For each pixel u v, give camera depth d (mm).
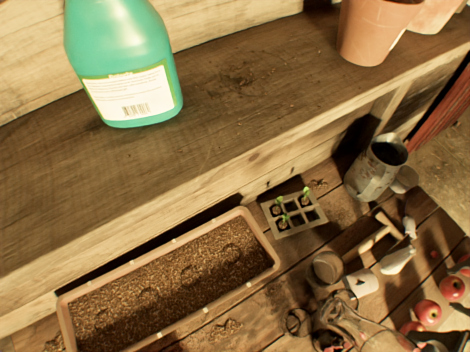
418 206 836
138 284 605
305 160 831
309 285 713
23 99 250
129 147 236
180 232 719
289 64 299
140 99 219
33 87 248
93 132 246
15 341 613
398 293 694
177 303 585
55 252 185
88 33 167
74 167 224
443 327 1350
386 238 781
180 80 284
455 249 755
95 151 234
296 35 333
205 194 632
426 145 2060
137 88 209
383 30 252
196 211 684
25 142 240
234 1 302
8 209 202
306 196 767
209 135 243
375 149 809
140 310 575
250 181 720
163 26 191
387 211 828
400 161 738
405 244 769
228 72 291
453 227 794
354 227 801
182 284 609
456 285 645
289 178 876
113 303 581
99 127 249
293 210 827
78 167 224
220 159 228
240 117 255
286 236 787
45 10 204
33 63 231
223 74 289
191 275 618
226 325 658
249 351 628
